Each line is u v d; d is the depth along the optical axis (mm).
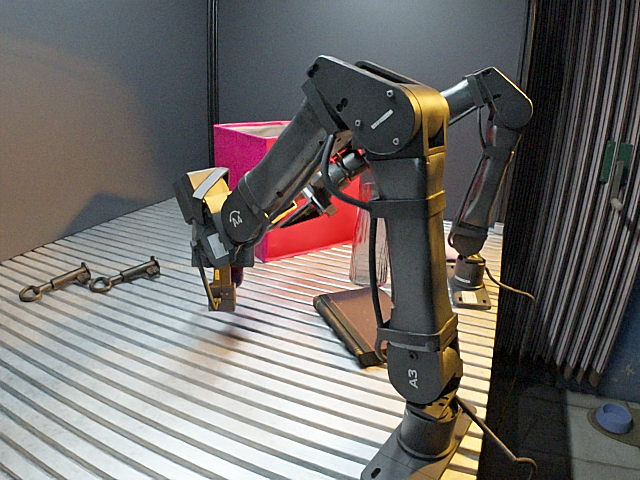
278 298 829
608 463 1301
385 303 772
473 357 674
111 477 425
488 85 724
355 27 1263
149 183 1322
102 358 619
